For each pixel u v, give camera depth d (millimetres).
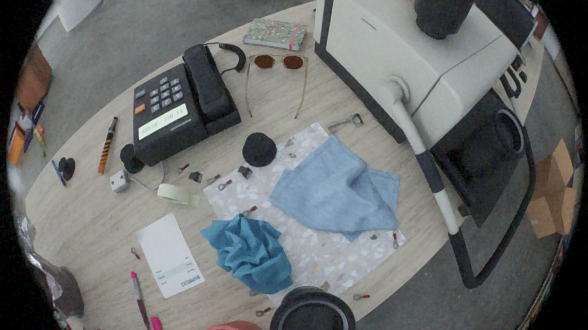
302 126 452
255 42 525
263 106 467
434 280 1180
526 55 660
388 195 406
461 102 257
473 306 1079
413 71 302
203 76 400
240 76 495
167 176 410
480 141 300
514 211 1325
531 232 1243
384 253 369
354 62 410
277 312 222
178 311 321
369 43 347
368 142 444
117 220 373
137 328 295
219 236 353
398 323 1089
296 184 404
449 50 288
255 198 400
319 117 460
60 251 325
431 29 283
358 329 1086
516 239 1236
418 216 393
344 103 474
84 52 1925
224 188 405
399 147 442
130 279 333
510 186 1404
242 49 527
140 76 1699
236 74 497
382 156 434
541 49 778
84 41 2030
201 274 349
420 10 266
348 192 368
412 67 299
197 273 350
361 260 365
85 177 400
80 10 1973
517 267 1144
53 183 387
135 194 394
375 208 366
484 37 322
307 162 424
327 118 460
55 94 1697
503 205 1347
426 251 369
